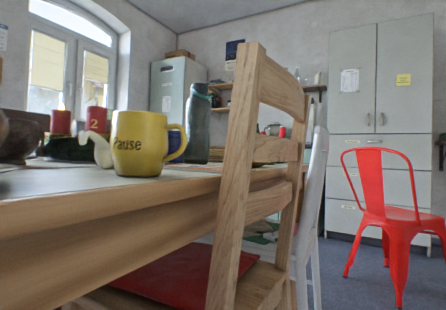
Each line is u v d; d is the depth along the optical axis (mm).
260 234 1023
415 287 1559
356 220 2296
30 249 226
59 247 248
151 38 3521
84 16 2922
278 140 513
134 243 329
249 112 381
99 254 286
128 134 348
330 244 2277
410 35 2156
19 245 219
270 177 674
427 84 2087
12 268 215
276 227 1135
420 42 2120
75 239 261
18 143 461
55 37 2640
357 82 2336
